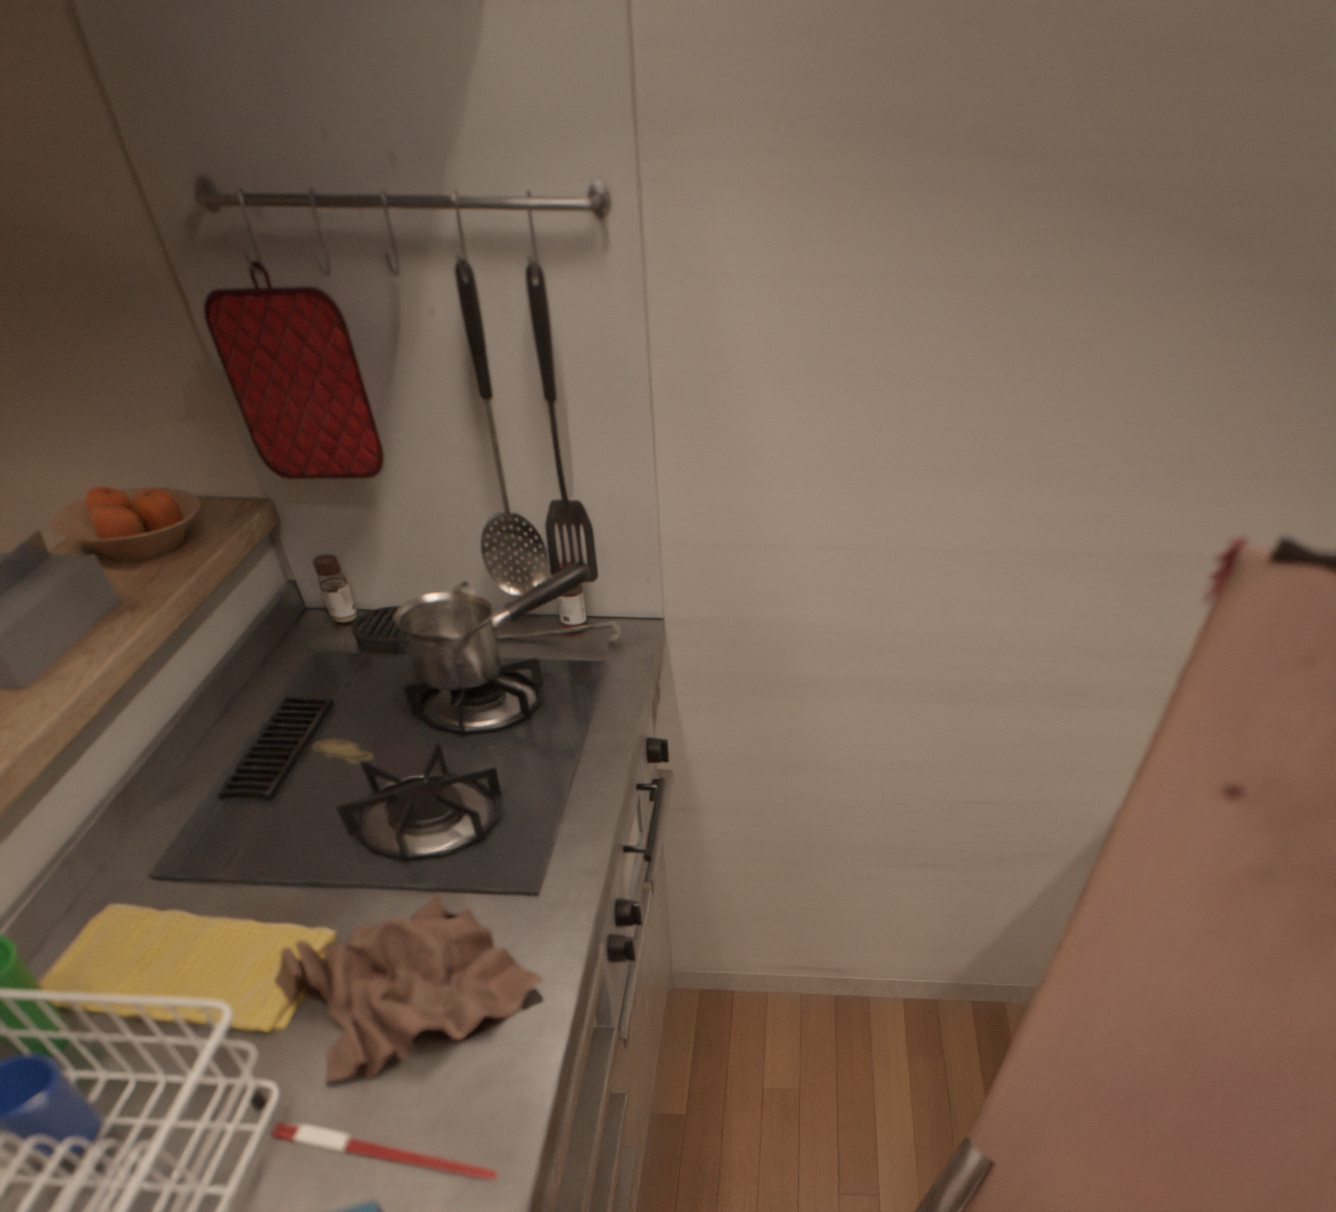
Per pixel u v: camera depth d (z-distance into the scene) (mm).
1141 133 913
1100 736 1478
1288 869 674
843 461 1172
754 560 1282
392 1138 758
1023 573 1273
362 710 1177
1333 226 960
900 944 1915
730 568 1293
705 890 1819
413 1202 719
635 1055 1484
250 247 1026
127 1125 766
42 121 956
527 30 877
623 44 881
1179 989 762
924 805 1614
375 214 996
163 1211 713
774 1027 2001
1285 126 903
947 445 1150
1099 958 786
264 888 961
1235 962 727
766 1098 1876
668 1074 1917
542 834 1011
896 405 1118
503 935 915
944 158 937
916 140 927
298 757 1103
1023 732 1481
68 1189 699
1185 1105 812
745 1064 1934
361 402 1095
